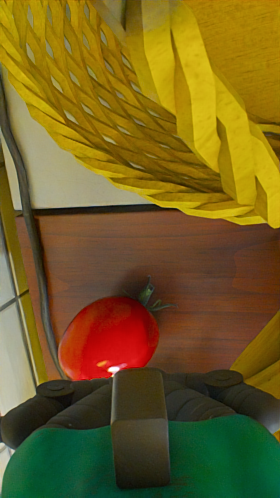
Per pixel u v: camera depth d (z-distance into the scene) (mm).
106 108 335
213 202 288
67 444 185
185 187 296
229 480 172
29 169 431
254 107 351
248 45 342
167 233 403
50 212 444
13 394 475
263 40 338
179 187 296
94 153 306
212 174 313
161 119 344
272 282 383
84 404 222
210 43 350
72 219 429
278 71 339
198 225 392
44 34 326
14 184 440
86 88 334
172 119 346
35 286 459
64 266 443
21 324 488
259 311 393
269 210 140
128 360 384
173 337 424
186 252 401
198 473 167
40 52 319
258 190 135
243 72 348
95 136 314
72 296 448
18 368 483
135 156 314
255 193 136
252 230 379
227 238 387
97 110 329
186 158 323
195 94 104
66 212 436
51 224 437
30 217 437
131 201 407
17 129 426
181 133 115
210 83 104
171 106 110
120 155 315
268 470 179
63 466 177
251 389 229
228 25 343
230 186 130
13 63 307
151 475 159
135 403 165
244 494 171
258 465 179
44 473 178
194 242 397
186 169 312
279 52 336
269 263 381
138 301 404
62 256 441
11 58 308
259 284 387
